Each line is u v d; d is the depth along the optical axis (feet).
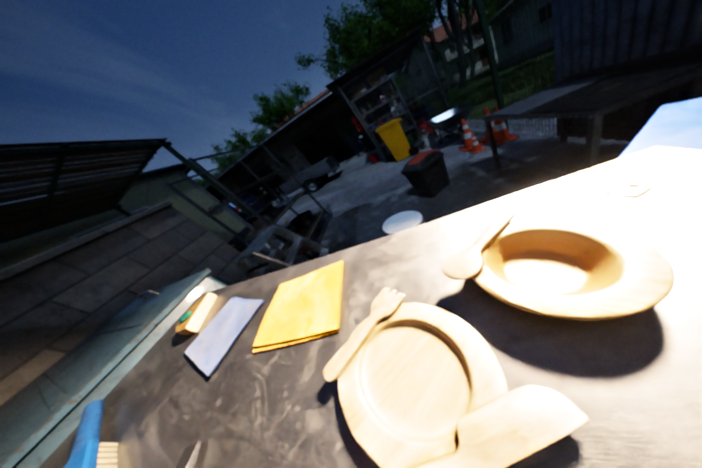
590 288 0.371
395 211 6.914
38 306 2.610
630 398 0.261
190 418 0.658
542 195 0.712
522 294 0.402
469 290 0.563
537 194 0.730
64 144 3.988
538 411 0.275
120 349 1.399
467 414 0.317
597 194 0.586
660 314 0.314
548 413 0.268
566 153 4.615
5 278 2.447
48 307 2.680
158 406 0.798
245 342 0.892
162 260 4.290
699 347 0.262
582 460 0.240
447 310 0.547
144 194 10.569
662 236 0.404
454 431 0.314
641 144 0.940
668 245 0.385
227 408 0.621
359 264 0.971
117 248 3.704
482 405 0.323
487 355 0.383
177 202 12.030
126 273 3.650
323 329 0.702
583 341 0.343
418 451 0.312
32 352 2.388
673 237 0.390
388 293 0.654
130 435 0.726
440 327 0.485
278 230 4.736
